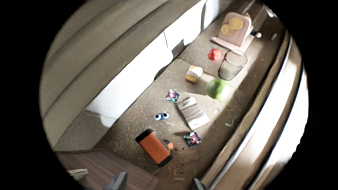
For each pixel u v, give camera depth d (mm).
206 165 315
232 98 377
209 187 271
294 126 319
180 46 439
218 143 333
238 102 370
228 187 270
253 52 432
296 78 353
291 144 301
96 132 341
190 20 368
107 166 250
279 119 315
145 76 377
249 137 309
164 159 213
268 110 329
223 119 356
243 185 266
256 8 510
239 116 354
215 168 291
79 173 141
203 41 474
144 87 413
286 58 372
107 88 277
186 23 361
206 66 429
